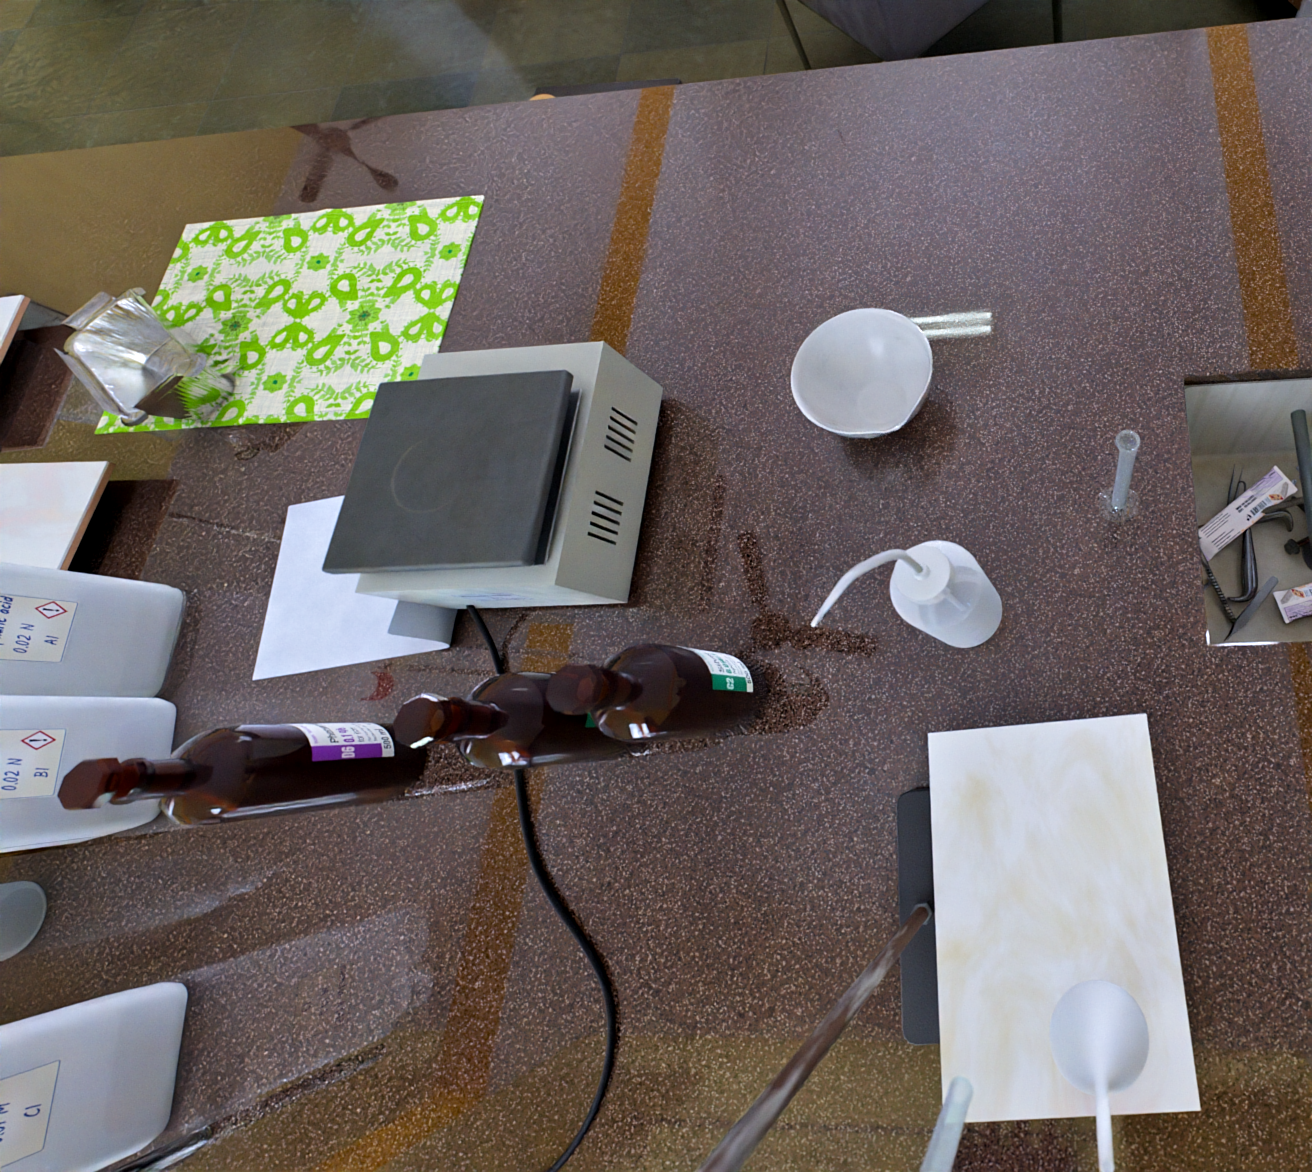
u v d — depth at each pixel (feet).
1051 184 2.245
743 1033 1.583
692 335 2.203
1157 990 1.447
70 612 1.827
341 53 7.468
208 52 7.706
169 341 2.411
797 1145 1.506
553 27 7.251
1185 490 1.879
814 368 1.958
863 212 2.287
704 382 2.143
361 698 1.932
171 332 2.192
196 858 1.838
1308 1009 1.489
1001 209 2.234
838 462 2.011
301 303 2.400
